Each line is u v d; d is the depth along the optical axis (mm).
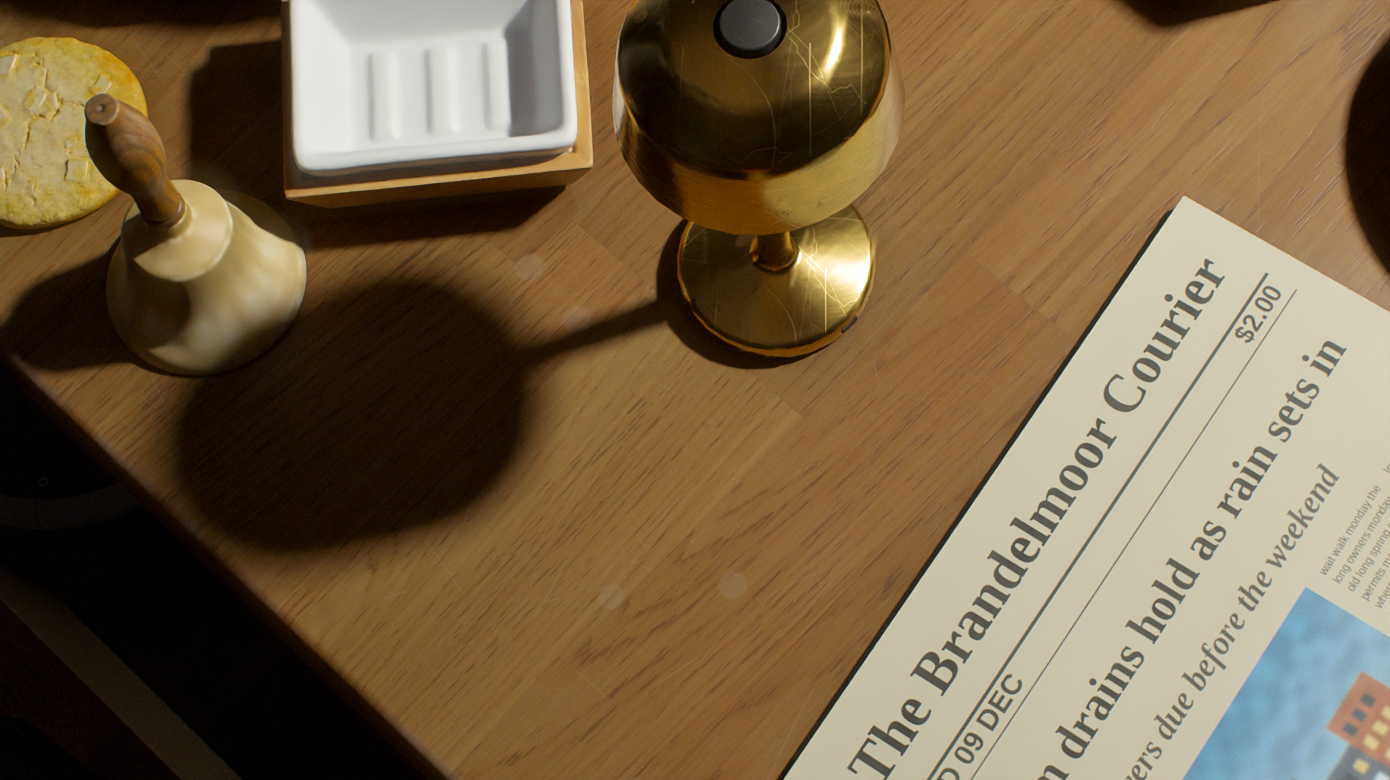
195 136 1149
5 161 1137
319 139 1098
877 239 1111
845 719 1031
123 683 2028
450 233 1125
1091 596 1042
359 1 1118
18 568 1974
